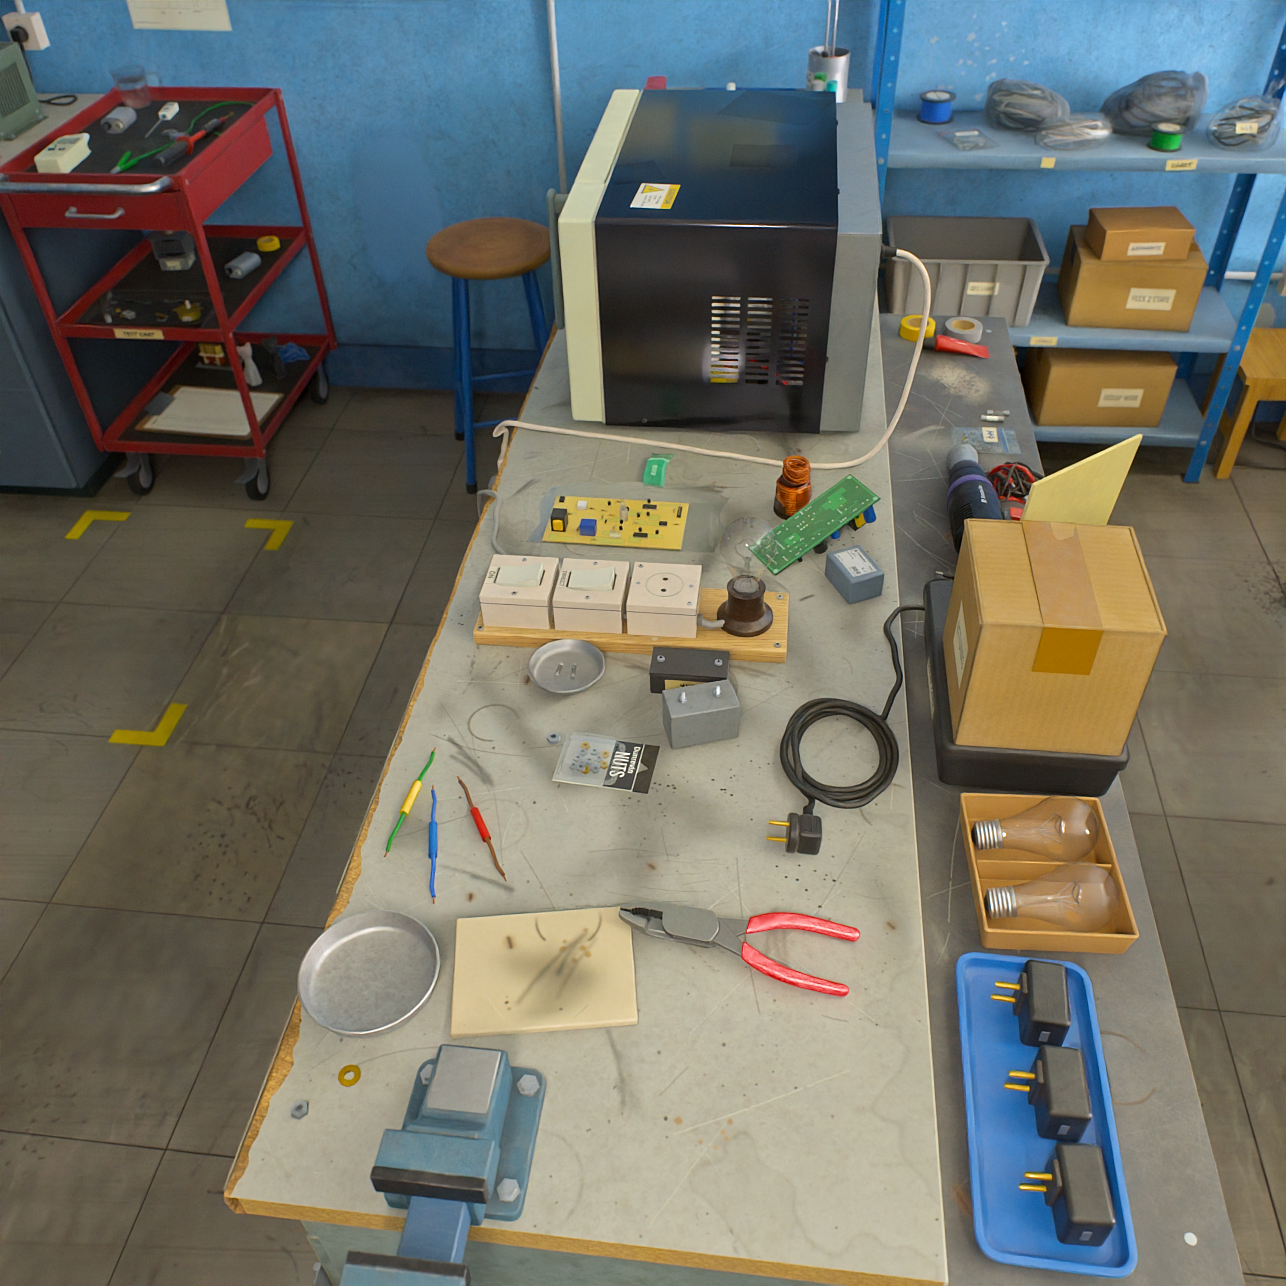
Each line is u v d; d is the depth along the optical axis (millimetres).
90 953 1986
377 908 1011
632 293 1446
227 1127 1750
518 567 1266
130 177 2418
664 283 1432
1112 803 1087
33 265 2596
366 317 3274
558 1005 927
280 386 3126
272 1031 1867
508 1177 822
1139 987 943
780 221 1368
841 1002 931
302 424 3277
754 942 975
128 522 2940
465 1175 745
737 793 1098
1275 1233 1599
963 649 1037
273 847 2148
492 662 1245
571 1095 879
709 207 1405
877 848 1045
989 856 1042
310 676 2493
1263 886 2025
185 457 3163
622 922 984
